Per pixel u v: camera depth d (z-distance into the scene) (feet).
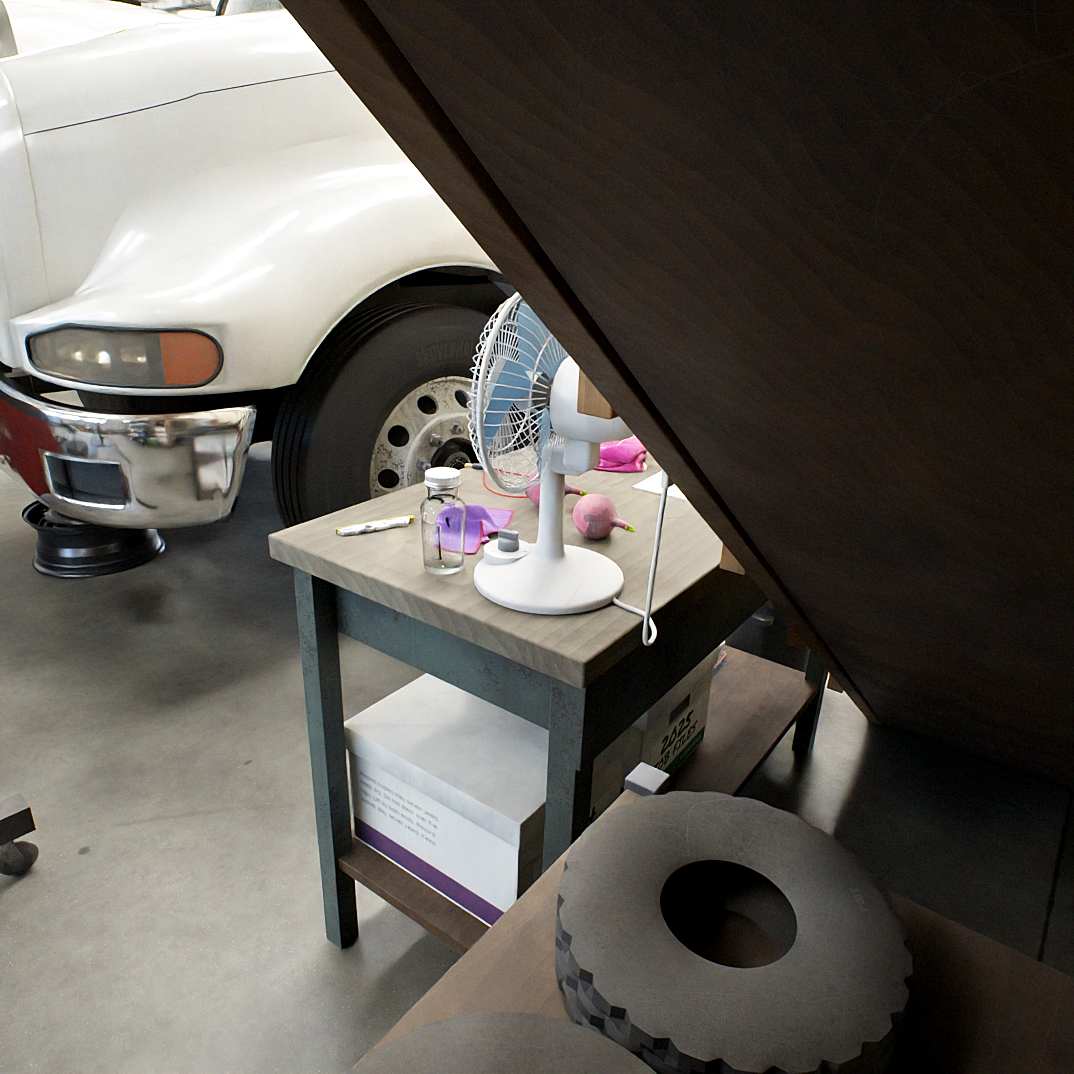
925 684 4.682
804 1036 1.685
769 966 1.871
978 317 1.311
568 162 1.359
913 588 2.926
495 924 2.213
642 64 1.089
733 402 2.016
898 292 1.333
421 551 4.032
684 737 5.749
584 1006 1.846
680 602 3.738
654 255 1.524
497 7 1.097
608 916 1.948
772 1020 1.711
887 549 2.623
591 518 4.114
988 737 5.661
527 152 1.379
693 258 1.481
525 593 3.495
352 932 5.213
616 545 4.184
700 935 2.202
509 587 3.539
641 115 1.182
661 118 1.172
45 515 10.171
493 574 3.650
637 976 1.800
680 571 3.912
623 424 3.215
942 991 2.067
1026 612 2.661
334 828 4.809
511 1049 1.635
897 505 2.226
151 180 7.360
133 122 7.177
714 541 4.277
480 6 1.108
